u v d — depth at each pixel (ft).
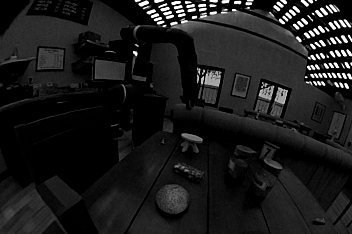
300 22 5.765
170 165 1.329
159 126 6.276
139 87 2.786
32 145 0.839
